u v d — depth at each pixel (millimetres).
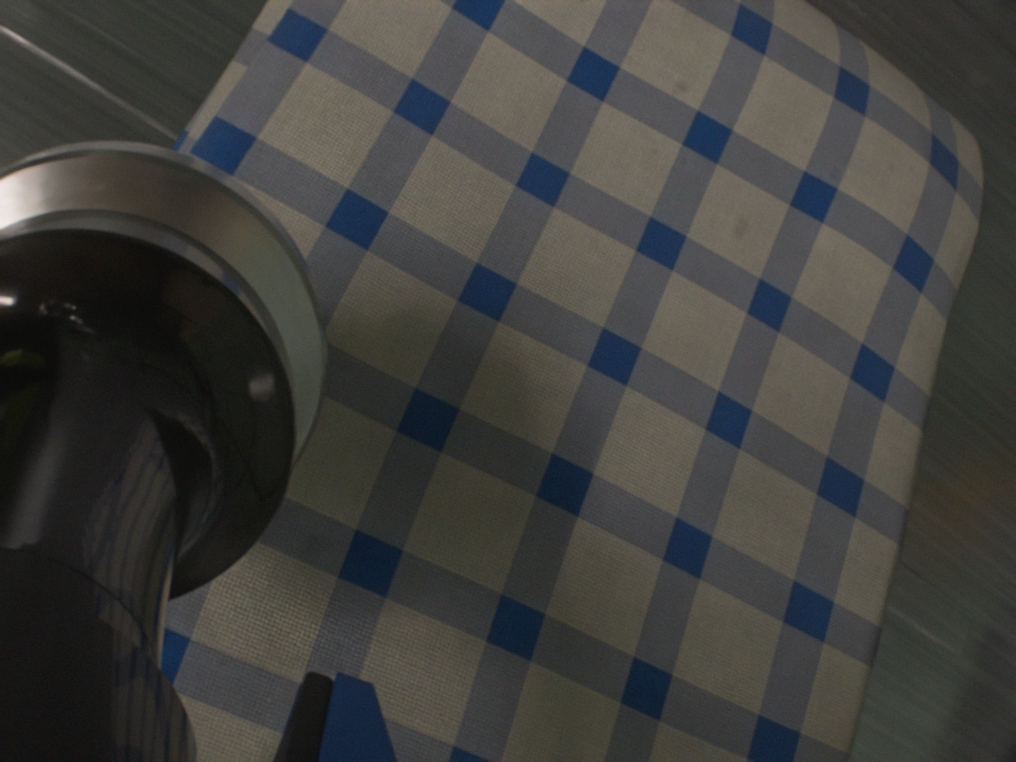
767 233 233
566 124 221
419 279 202
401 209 203
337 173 198
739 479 221
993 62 289
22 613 62
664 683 205
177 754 66
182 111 197
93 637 64
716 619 212
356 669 184
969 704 241
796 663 218
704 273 227
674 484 215
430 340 201
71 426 91
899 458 240
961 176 249
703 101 228
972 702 241
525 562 200
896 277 240
